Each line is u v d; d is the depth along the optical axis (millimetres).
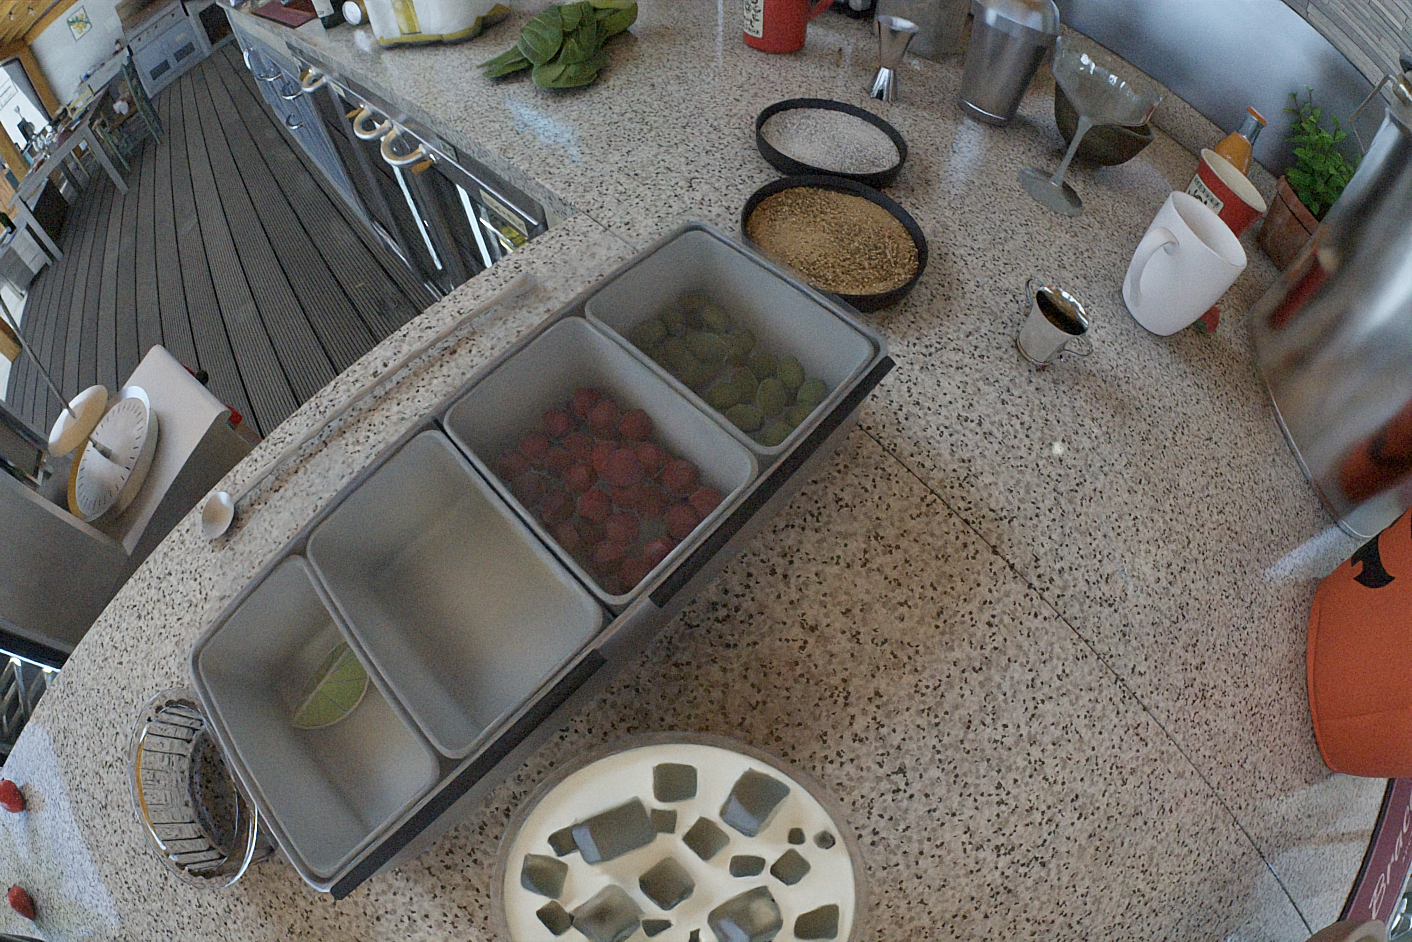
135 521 641
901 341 337
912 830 219
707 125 447
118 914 157
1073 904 190
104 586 570
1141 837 200
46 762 196
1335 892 125
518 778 233
